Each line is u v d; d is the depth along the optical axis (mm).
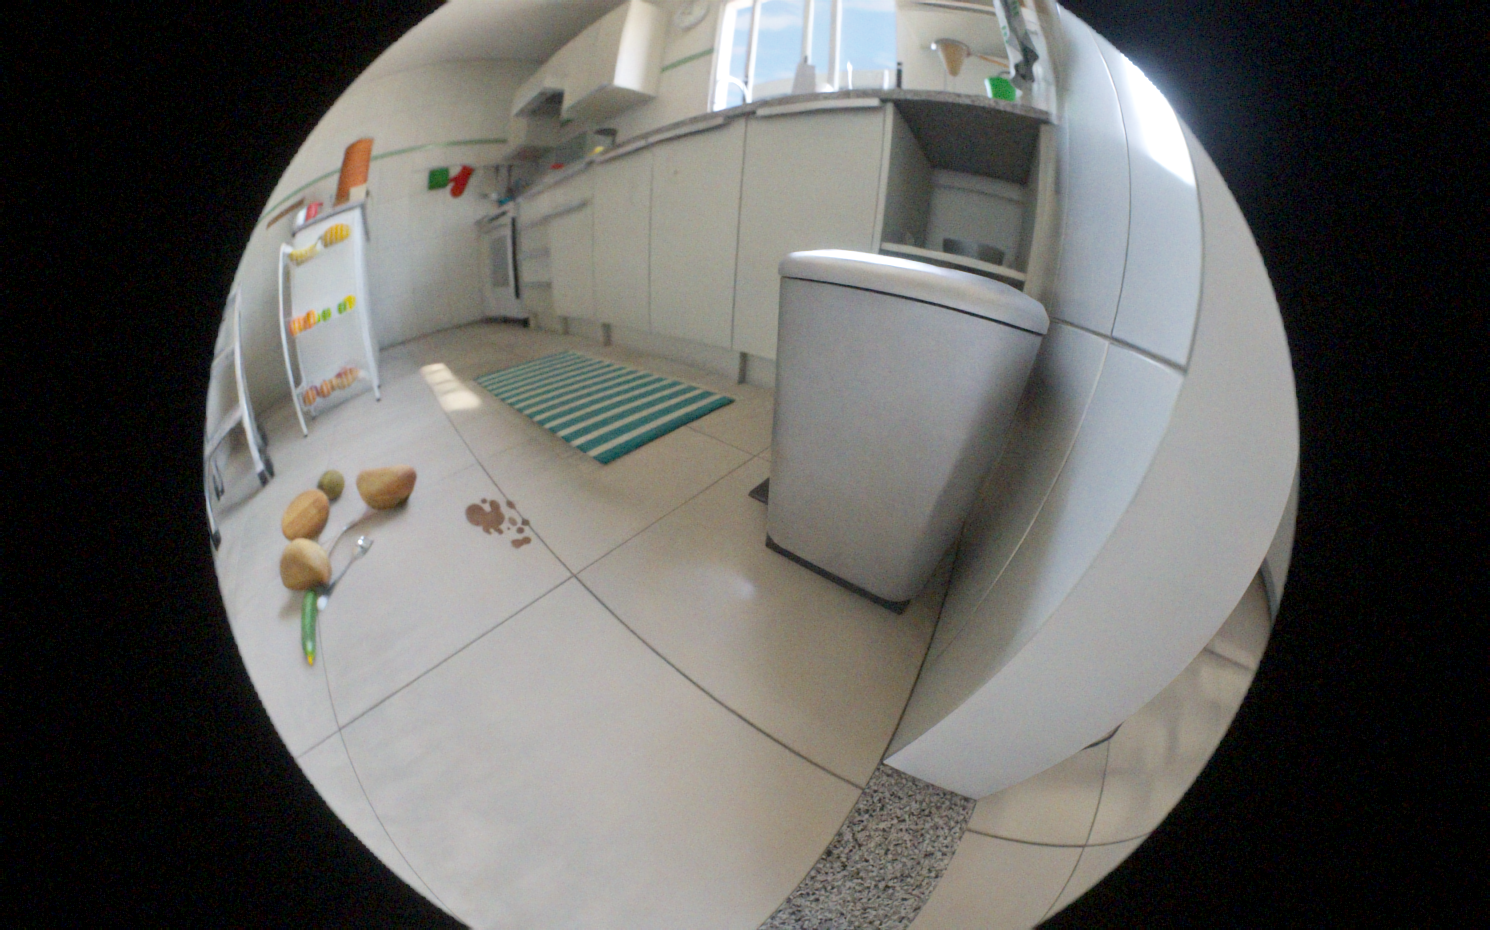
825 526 430
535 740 257
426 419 835
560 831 180
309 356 721
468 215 1957
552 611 402
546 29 1037
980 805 207
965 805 212
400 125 949
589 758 256
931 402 293
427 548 443
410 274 1775
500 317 2292
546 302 1695
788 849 197
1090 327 189
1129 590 101
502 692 292
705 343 1226
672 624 414
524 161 2083
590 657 358
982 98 396
